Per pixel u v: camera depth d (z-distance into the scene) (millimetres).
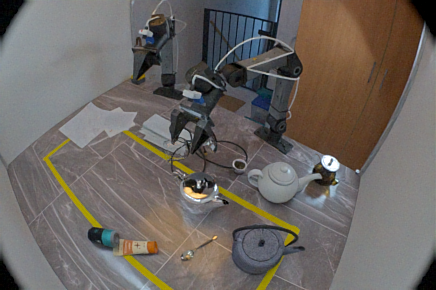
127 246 605
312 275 583
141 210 728
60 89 960
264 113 2269
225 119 1118
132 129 1024
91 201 725
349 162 1689
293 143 1027
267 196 737
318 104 1597
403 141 519
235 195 804
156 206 746
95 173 819
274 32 2062
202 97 614
